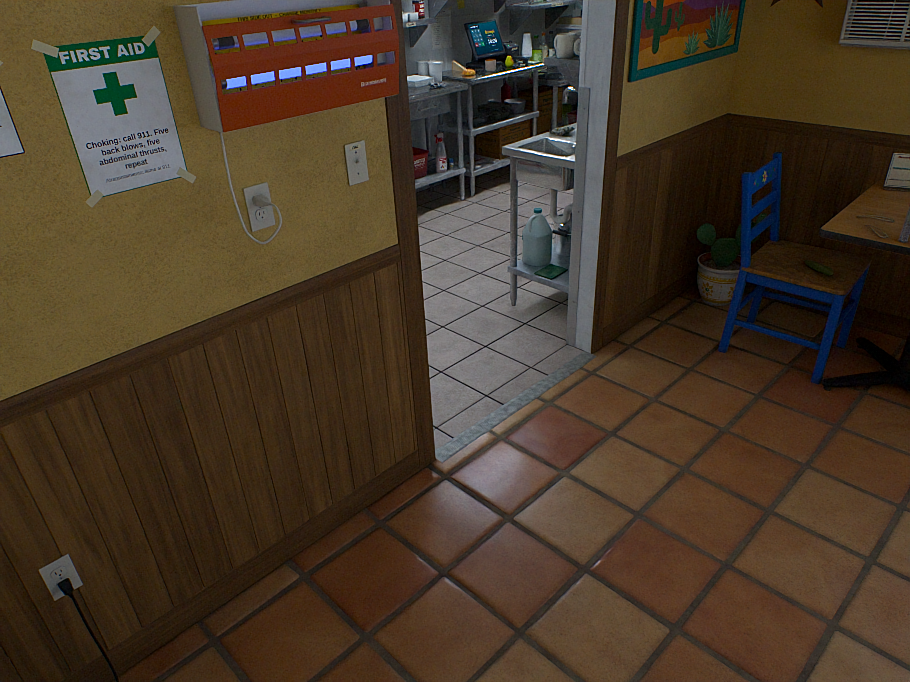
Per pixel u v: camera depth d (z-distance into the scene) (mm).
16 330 1404
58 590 1668
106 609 1786
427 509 2388
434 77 4907
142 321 1592
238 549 2048
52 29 1272
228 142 1593
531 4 5392
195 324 1690
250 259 1742
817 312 3473
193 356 1716
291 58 1499
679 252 3555
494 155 5537
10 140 1283
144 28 1383
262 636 1972
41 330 1439
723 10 3015
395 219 2052
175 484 1808
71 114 1341
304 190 1787
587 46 2611
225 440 1876
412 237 2120
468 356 3272
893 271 3145
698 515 2305
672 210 3335
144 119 1442
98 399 1577
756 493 2383
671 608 1993
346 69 1741
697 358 3161
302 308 1911
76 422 1558
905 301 3158
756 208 2919
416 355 2325
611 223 2956
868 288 3253
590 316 3145
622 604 2011
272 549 2147
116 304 1534
